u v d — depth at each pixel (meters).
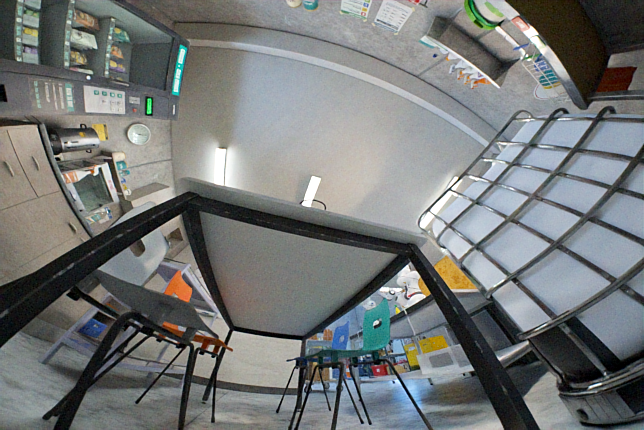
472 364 0.160
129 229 0.183
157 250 0.520
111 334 0.098
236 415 0.441
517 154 0.543
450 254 0.775
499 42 0.432
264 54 1.178
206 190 0.362
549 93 0.398
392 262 0.534
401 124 1.687
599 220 0.205
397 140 1.807
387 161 1.972
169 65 0.668
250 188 2.152
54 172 0.371
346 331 1.106
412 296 1.150
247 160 1.913
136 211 0.376
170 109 0.916
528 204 0.433
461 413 0.317
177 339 0.260
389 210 2.431
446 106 1.389
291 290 0.657
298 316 0.878
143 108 0.695
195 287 1.099
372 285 0.595
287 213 0.411
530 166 0.460
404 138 1.789
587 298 0.174
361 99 1.525
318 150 1.880
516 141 0.563
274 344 1.767
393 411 0.541
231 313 0.900
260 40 0.984
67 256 0.094
